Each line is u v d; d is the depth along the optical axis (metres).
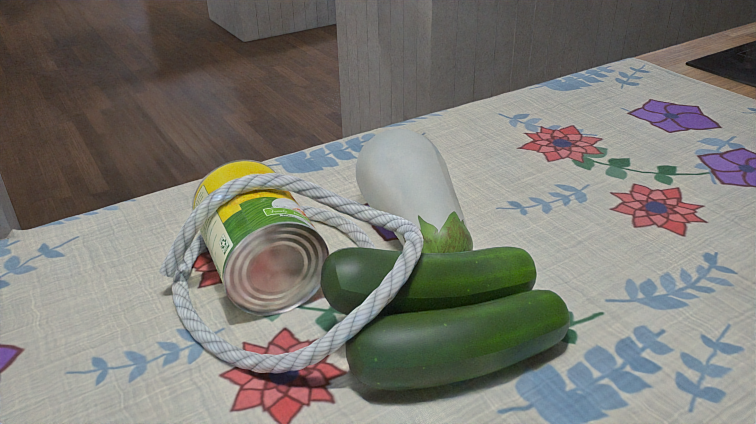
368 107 2.463
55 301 0.491
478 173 0.640
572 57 2.356
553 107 0.768
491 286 0.428
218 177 0.498
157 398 0.409
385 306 0.406
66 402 0.408
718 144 0.679
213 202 0.461
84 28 4.280
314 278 0.474
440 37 2.003
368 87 2.416
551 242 0.539
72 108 3.157
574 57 2.362
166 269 0.477
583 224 0.560
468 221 0.569
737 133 0.699
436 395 0.405
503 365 0.404
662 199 0.591
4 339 0.458
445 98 2.125
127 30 4.218
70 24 4.366
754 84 0.806
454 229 0.474
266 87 3.323
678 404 0.394
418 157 0.522
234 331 0.459
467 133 0.715
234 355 0.423
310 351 0.394
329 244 0.545
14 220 1.995
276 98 3.197
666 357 0.427
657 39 2.568
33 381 0.424
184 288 0.484
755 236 0.539
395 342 0.384
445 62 2.058
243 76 3.463
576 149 0.677
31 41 4.073
